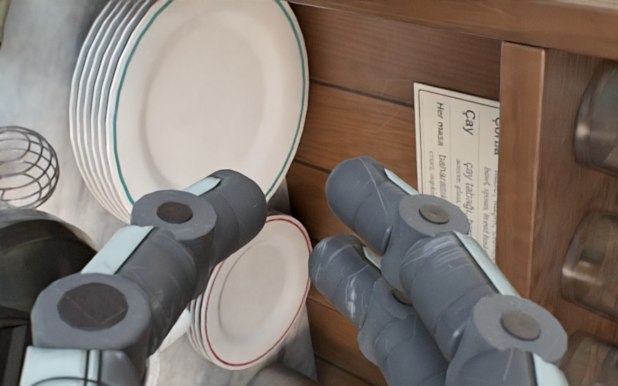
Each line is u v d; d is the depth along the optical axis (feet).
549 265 1.267
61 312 0.421
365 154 2.355
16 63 1.756
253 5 2.027
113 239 0.498
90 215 2.052
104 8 1.830
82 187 2.005
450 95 2.011
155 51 1.813
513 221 1.168
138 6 1.795
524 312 0.448
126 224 2.163
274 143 2.268
